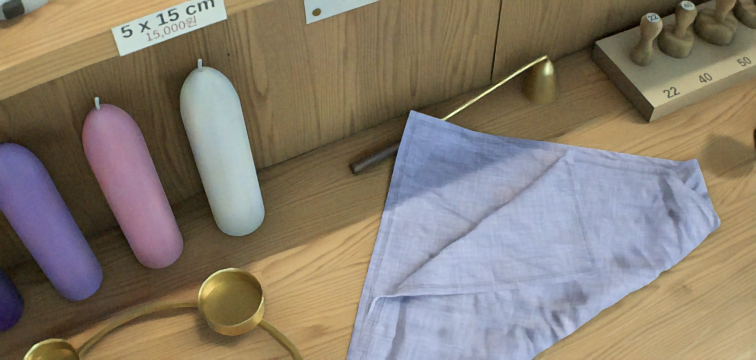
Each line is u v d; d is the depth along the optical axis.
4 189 0.558
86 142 0.580
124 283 0.709
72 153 0.652
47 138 0.626
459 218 0.748
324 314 0.690
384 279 0.709
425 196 0.764
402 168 0.783
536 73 0.819
